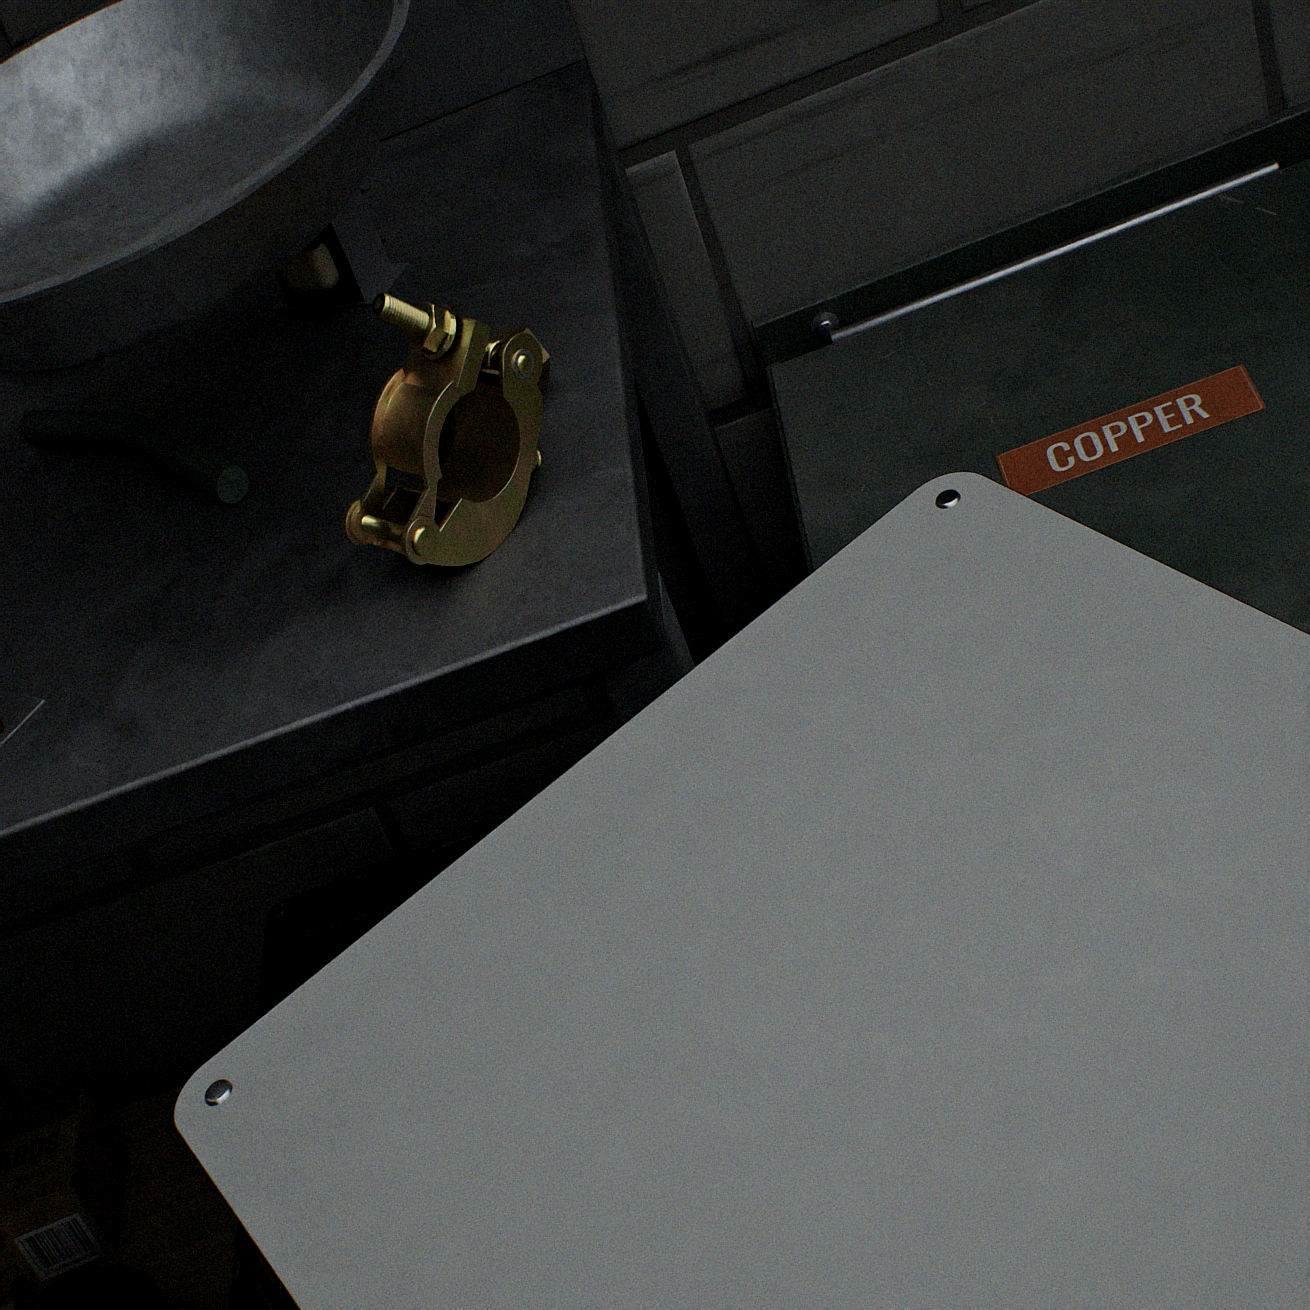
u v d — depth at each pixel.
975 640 0.944
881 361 1.573
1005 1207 0.734
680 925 0.880
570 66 1.510
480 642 1.059
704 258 1.618
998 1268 0.718
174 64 1.301
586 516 1.106
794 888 0.873
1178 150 1.608
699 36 1.533
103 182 1.283
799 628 0.991
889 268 1.615
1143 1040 0.763
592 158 1.397
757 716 0.957
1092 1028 0.774
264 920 1.904
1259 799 0.825
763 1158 0.782
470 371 1.085
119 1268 1.631
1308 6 1.561
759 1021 0.829
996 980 0.804
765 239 1.615
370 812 1.854
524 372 1.101
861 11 1.533
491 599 1.082
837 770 0.914
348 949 0.939
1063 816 0.852
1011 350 1.527
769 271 1.628
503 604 1.075
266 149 1.238
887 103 1.570
